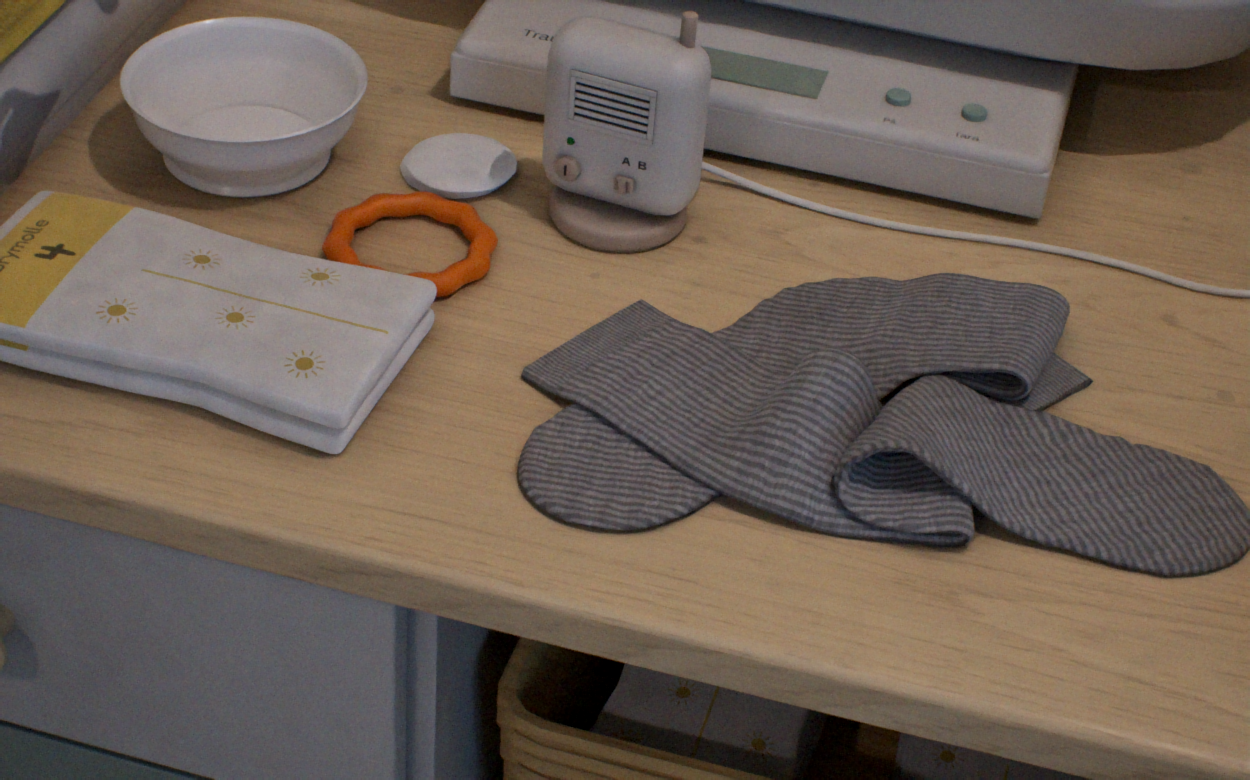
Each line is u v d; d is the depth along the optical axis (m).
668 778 1.032
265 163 1.107
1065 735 0.882
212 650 1.016
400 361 1.021
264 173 1.117
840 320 1.072
